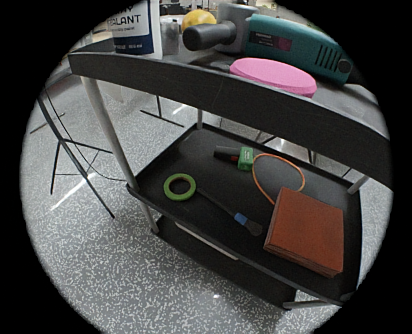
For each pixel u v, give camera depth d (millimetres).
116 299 704
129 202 1047
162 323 661
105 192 1081
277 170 620
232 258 754
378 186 1274
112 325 625
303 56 224
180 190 535
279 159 660
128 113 1723
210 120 1711
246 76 151
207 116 1758
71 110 1750
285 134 139
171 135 1512
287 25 206
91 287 721
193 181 547
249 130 1639
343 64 190
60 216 941
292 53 229
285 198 470
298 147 1521
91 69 205
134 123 1606
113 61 176
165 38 247
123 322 643
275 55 244
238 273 713
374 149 106
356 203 528
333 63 208
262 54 253
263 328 664
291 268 400
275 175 603
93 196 1054
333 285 370
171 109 1811
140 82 180
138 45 201
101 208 1004
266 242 411
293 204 458
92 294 701
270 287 678
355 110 185
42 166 1188
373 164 113
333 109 107
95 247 850
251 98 133
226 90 139
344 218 500
